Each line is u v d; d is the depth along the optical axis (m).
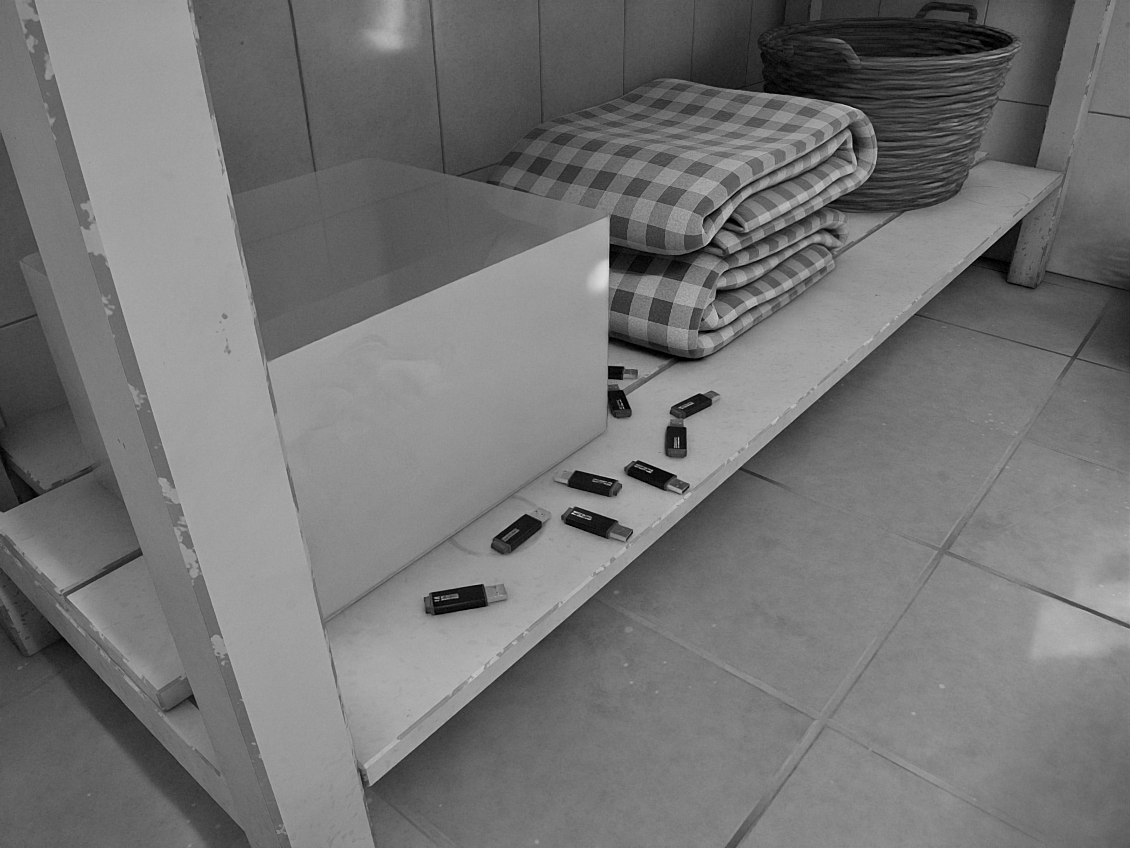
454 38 1.109
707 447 0.757
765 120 0.981
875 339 0.941
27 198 0.297
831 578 0.933
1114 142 1.491
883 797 0.705
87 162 0.266
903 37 1.504
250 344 0.335
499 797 0.714
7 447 0.779
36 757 0.750
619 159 0.896
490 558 0.638
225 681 0.385
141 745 0.762
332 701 0.441
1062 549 0.963
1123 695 0.785
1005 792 0.704
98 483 0.728
